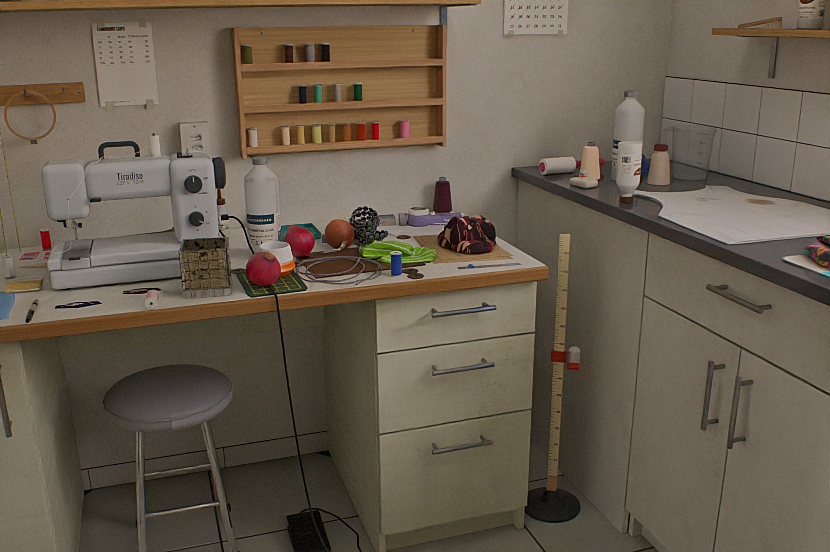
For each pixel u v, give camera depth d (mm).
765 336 1544
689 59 2464
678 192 2108
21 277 1864
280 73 2195
